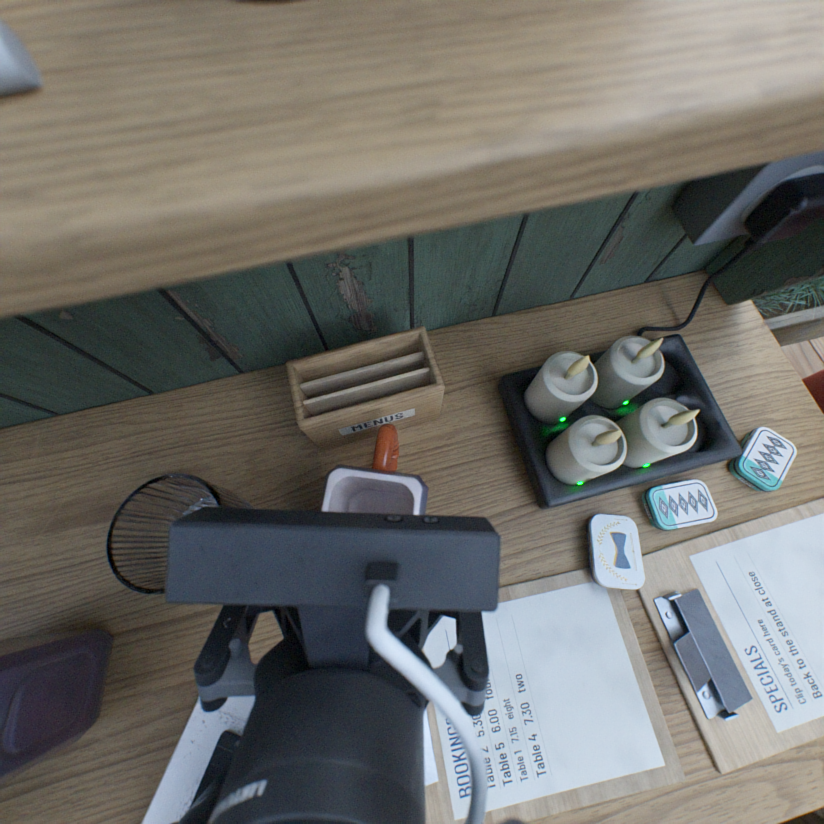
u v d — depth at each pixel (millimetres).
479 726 326
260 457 401
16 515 382
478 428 413
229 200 74
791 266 387
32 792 316
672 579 363
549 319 456
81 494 388
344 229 85
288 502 387
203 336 356
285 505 387
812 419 419
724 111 83
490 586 150
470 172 80
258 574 148
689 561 368
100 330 318
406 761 144
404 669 107
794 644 348
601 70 84
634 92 82
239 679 186
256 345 393
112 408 417
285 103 81
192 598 147
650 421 329
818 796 319
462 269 365
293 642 198
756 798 318
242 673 189
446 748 321
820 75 84
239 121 79
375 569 141
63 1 90
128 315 310
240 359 409
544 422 388
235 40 87
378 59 85
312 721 141
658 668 345
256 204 75
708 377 434
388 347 361
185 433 409
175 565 147
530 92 82
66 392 384
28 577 365
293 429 411
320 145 77
